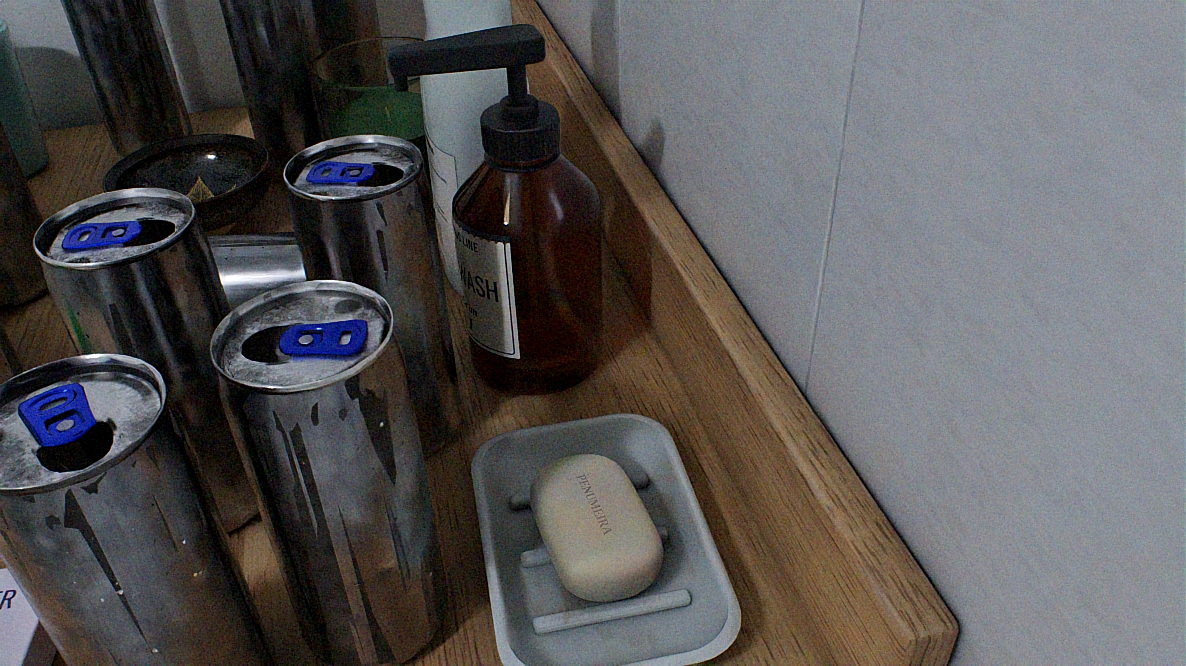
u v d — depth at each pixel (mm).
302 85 581
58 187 623
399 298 356
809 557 327
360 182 379
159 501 240
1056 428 218
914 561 288
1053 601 231
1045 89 202
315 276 352
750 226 381
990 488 248
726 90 381
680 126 446
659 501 380
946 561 277
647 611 337
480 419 432
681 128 445
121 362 258
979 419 248
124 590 243
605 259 538
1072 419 212
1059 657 232
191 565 256
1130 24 177
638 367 460
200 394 336
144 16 598
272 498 273
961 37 227
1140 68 177
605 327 486
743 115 368
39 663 324
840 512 304
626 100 530
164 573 249
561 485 354
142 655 258
